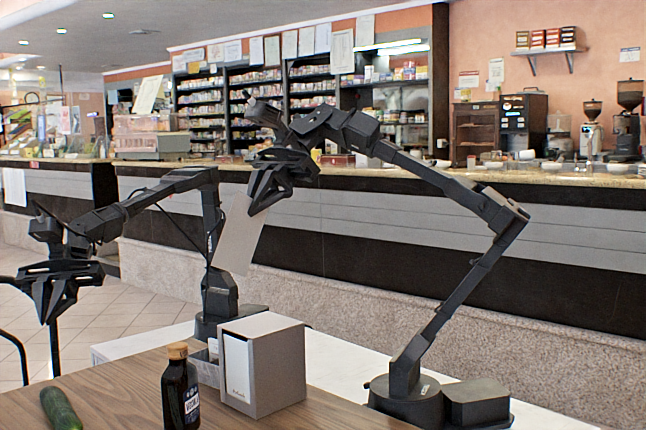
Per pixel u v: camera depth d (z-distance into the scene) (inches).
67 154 248.52
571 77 197.68
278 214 157.04
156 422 37.67
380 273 137.14
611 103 190.19
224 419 37.92
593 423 105.96
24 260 258.93
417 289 130.72
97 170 233.10
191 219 184.77
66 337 158.72
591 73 193.19
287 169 37.89
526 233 111.69
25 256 267.56
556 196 106.60
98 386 43.24
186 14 233.52
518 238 112.89
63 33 266.79
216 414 38.62
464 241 120.81
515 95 193.54
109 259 230.04
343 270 144.72
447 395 42.01
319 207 146.79
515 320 113.69
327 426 36.72
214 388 42.58
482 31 216.97
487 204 35.72
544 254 109.80
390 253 134.52
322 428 36.49
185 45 316.08
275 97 293.09
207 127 317.07
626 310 101.60
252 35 281.75
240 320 40.59
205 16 238.86
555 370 110.18
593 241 103.51
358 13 237.69
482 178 114.98
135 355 49.23
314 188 146.62
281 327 38.95
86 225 45.26
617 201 99.63
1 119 405.29
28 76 407.38
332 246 146.20
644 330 99.97
